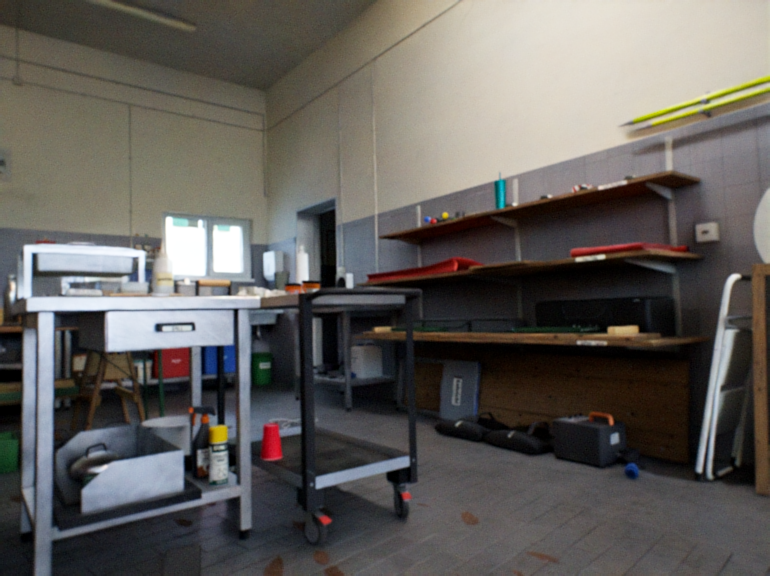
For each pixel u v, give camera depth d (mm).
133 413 4673
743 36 2704
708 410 2383
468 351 4059
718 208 2772
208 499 1842
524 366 3633
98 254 1936
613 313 2882
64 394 3624
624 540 1826
